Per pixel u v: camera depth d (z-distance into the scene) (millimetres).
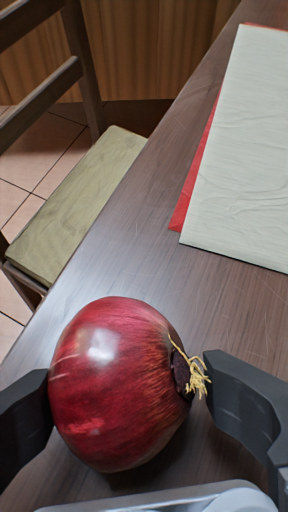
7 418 115
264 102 325
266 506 53
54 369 131
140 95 1154
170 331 148
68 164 1347
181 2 923
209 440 176
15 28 486
